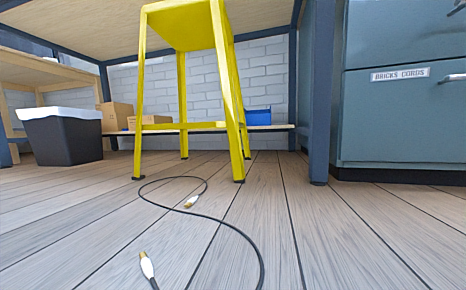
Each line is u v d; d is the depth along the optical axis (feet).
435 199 1.081
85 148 2.822
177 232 0.831
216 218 0.924
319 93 1.285
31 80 4.612
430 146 1.132
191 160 2.788
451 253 0.637
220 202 1.153
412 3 1.045
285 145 3.692
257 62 3.578
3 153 2.668
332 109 1.437
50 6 2.370
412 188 1.274
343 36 1.215
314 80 1.282
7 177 2.084
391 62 1.118
